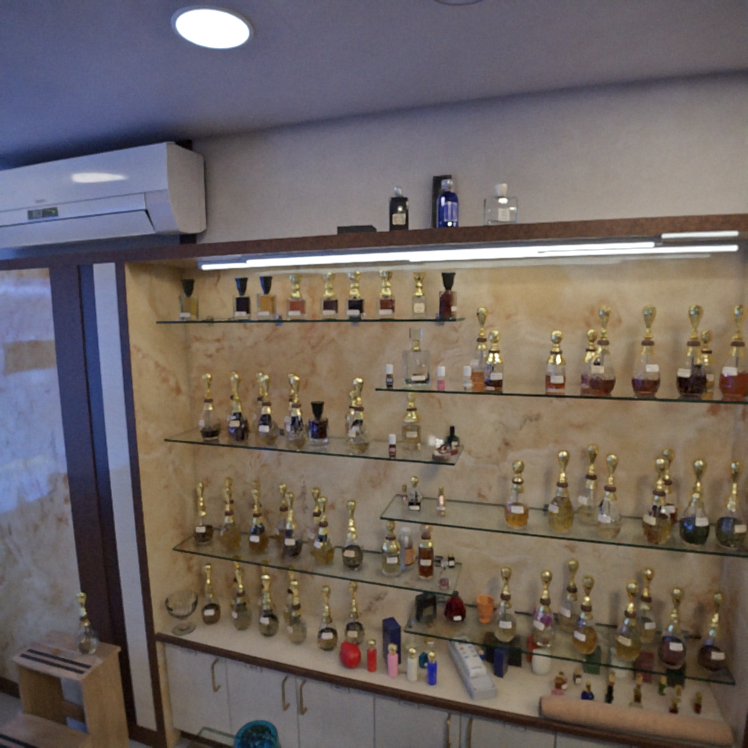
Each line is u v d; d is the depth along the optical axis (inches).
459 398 70.00
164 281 77.52
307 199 73.79
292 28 47.39
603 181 61.54
